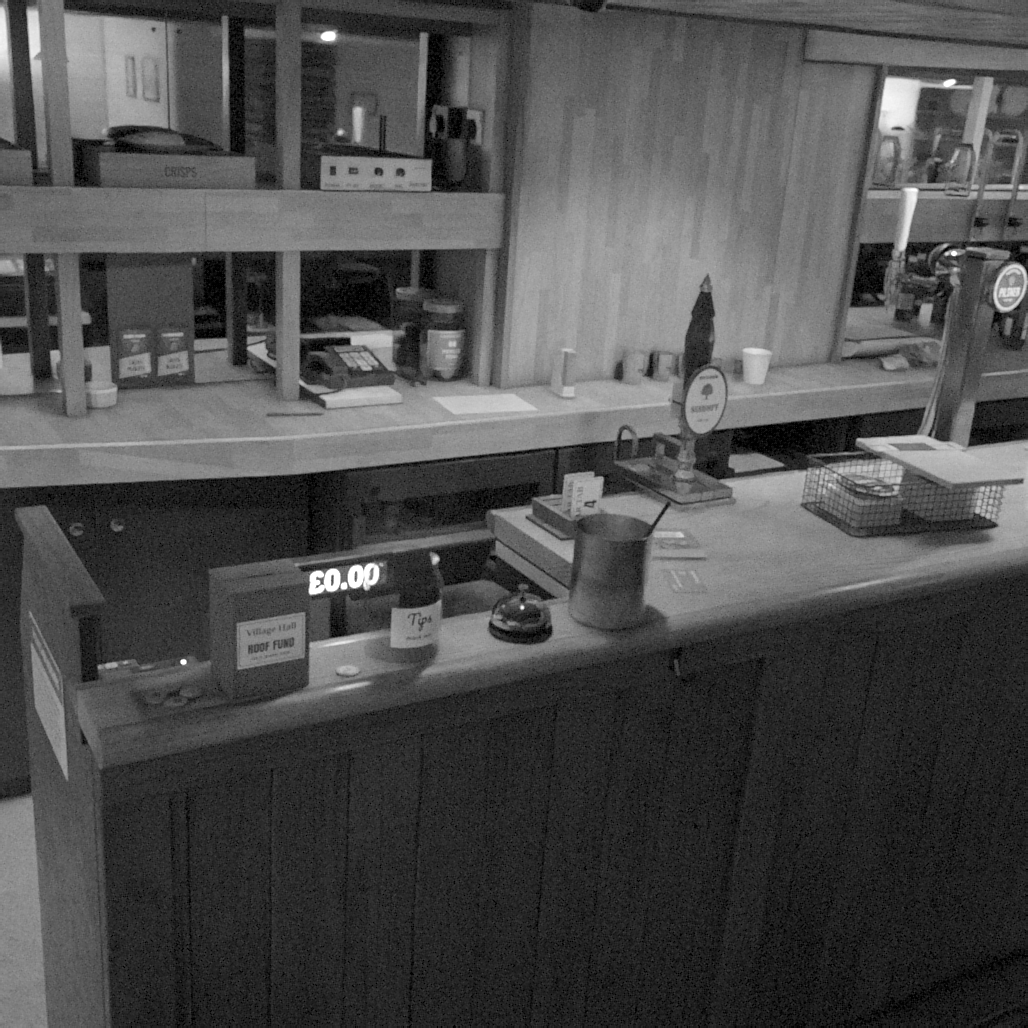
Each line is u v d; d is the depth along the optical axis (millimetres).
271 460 2889
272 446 2878
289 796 1549
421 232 3201
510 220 3290
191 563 3090
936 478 2025
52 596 1521
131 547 2998
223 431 2892
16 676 2960
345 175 3052
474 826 1721
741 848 2011
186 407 3065
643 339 3657
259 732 1381
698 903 2024
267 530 3166
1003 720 2296
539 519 1983
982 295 2322
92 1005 1608
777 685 1926
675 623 1663
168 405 3071
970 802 2330
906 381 3876
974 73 4321
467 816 1709
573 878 1856
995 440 4473
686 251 3632
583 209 3409
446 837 1702
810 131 3719
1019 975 2599
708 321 2051
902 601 2007
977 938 2502
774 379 3785
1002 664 2237
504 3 3151
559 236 3398
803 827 2098
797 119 3680
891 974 2385
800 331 3962
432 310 3427
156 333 3173
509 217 3292
